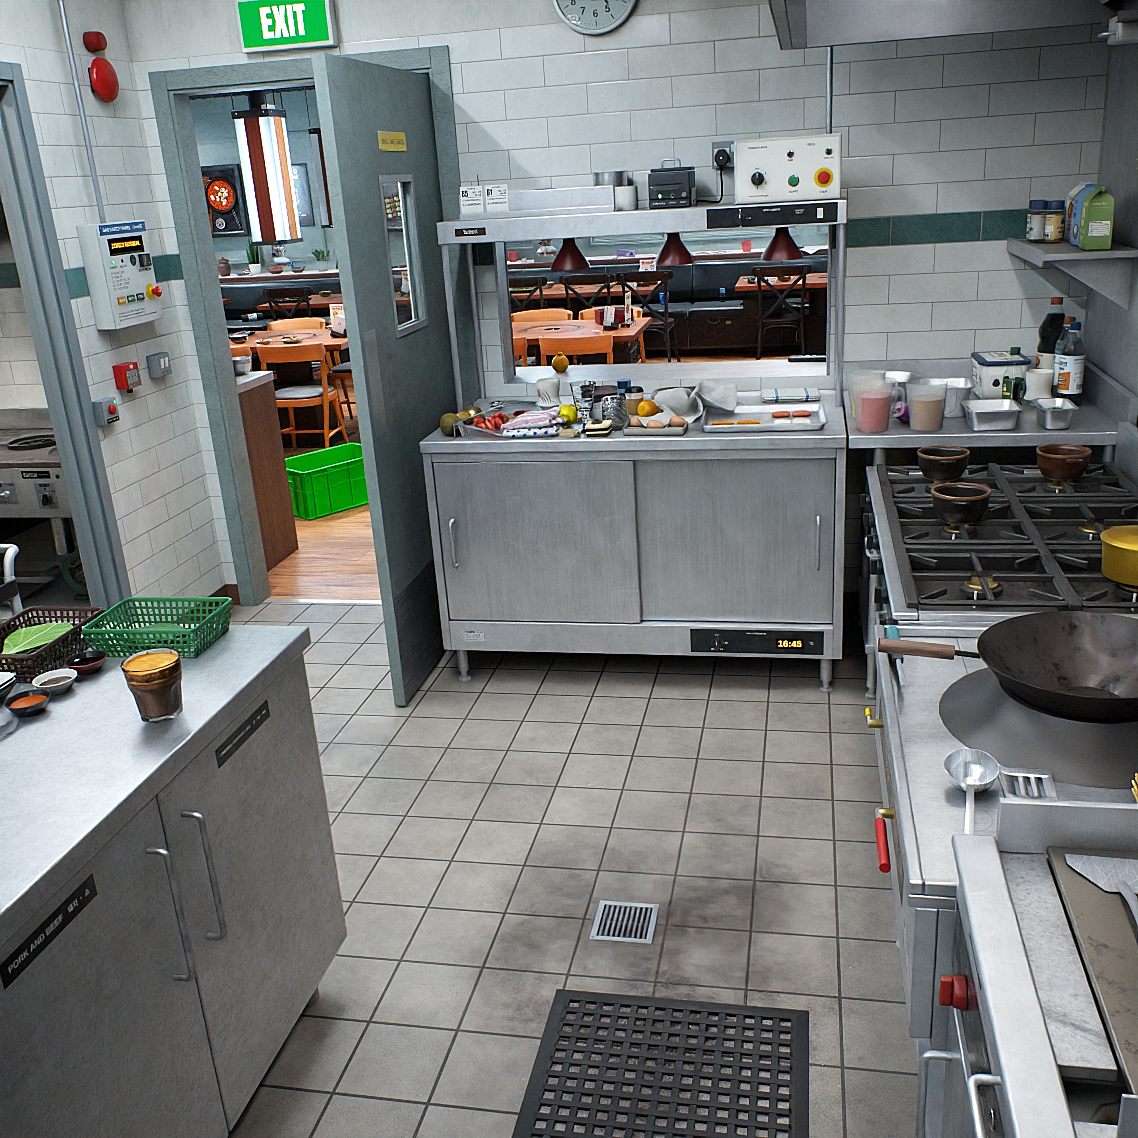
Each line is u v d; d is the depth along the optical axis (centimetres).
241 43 403.4
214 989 191.9
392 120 366.8
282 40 400.2
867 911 266.2
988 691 196.1
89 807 161.7
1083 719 180.3
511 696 388.2
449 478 373.0
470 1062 228.3
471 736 362.1
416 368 391.3
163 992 176.6
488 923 270.6
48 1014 149.7
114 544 408.1
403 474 379.6
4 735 184.8
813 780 323.7
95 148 397.0
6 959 141.6
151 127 425.5
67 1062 153.6
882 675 209.2
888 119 375.7
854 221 388.7
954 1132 147.6
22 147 360.4
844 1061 222.5
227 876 195.8
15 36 356.7
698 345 1044.1
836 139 352.6
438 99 400.6
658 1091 217.2
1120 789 171.5
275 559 538.7
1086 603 227.0
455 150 405.5
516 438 364.1
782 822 304.1
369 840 308.1
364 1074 227.0
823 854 289.0
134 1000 168.9
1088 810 139.6
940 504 276.8
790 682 385.3
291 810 220.1
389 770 344.3
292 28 398.1
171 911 178.6
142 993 170.9
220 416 460.3
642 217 369.3
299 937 224.1
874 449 342.0
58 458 415.3
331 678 411.7
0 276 459.0
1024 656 202.2
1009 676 196.7
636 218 369.8
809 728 353.3
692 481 360.3
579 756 345.3
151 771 170.9
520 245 1167.1
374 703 389.5
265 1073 228.9
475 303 421.7
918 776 178.6
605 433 357.8
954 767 176.1
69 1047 154.0
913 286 392.3
